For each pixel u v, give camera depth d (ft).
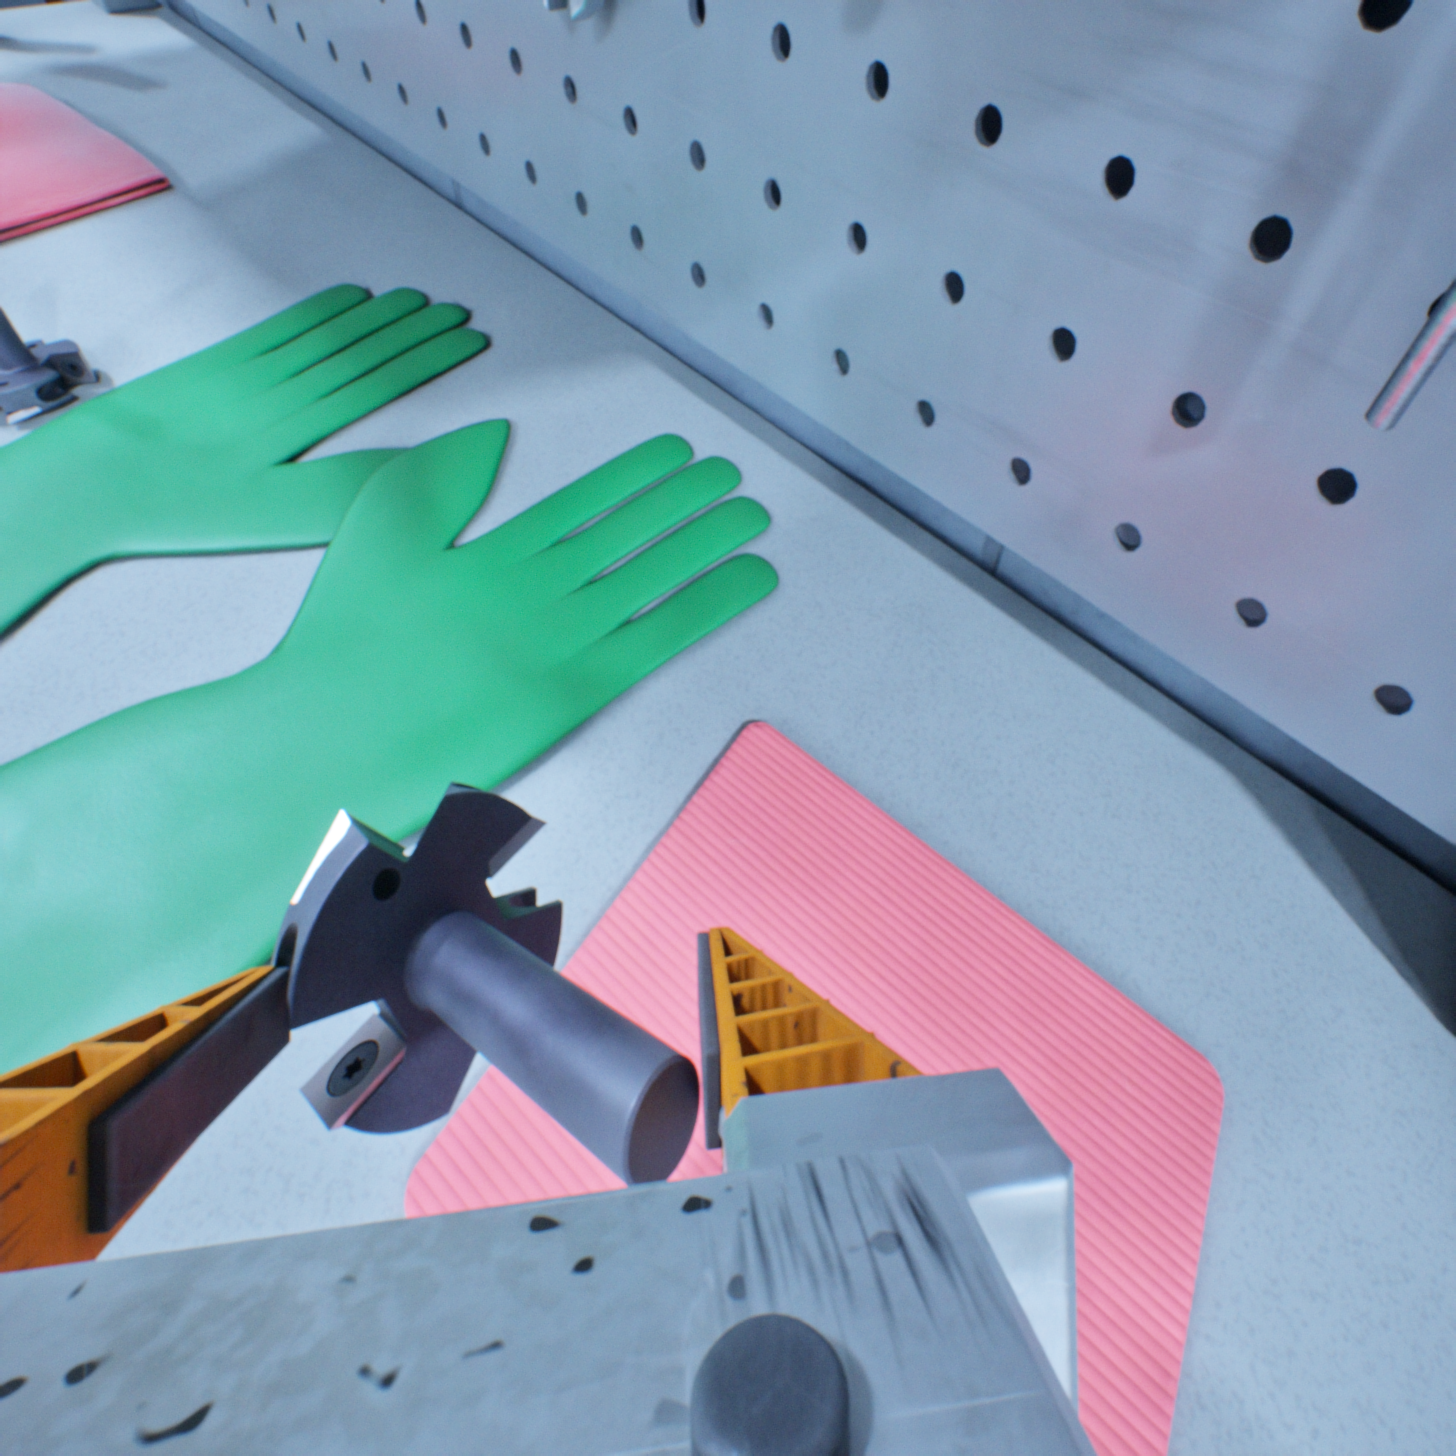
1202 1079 0.620
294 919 0.324
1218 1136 0.605
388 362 1.151
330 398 1.061
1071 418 0.701
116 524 0.879
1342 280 0.519
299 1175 0.533
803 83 0.733
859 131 0.716
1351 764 0.668
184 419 1.008
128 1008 0.574
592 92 0.940
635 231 1.020
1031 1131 0.170
